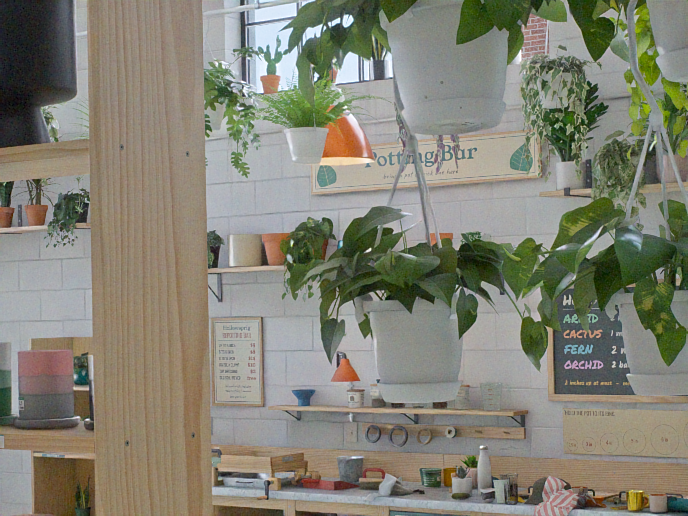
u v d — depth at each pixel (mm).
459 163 8594
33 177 2123
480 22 1497
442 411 8489
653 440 7952
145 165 1882
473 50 1593
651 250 1466
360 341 9003
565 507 7462
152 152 1893
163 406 1893
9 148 1908
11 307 10649
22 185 10601
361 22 1734
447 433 8584
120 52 1854
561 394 8239
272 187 9380
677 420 7879
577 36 8235
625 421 8041
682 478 7846
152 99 1897
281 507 8466
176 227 1924
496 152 8462
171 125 1923
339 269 1675
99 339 1818
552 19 1763
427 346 1649
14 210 10643
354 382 9023
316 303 9185
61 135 10396
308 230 8906
